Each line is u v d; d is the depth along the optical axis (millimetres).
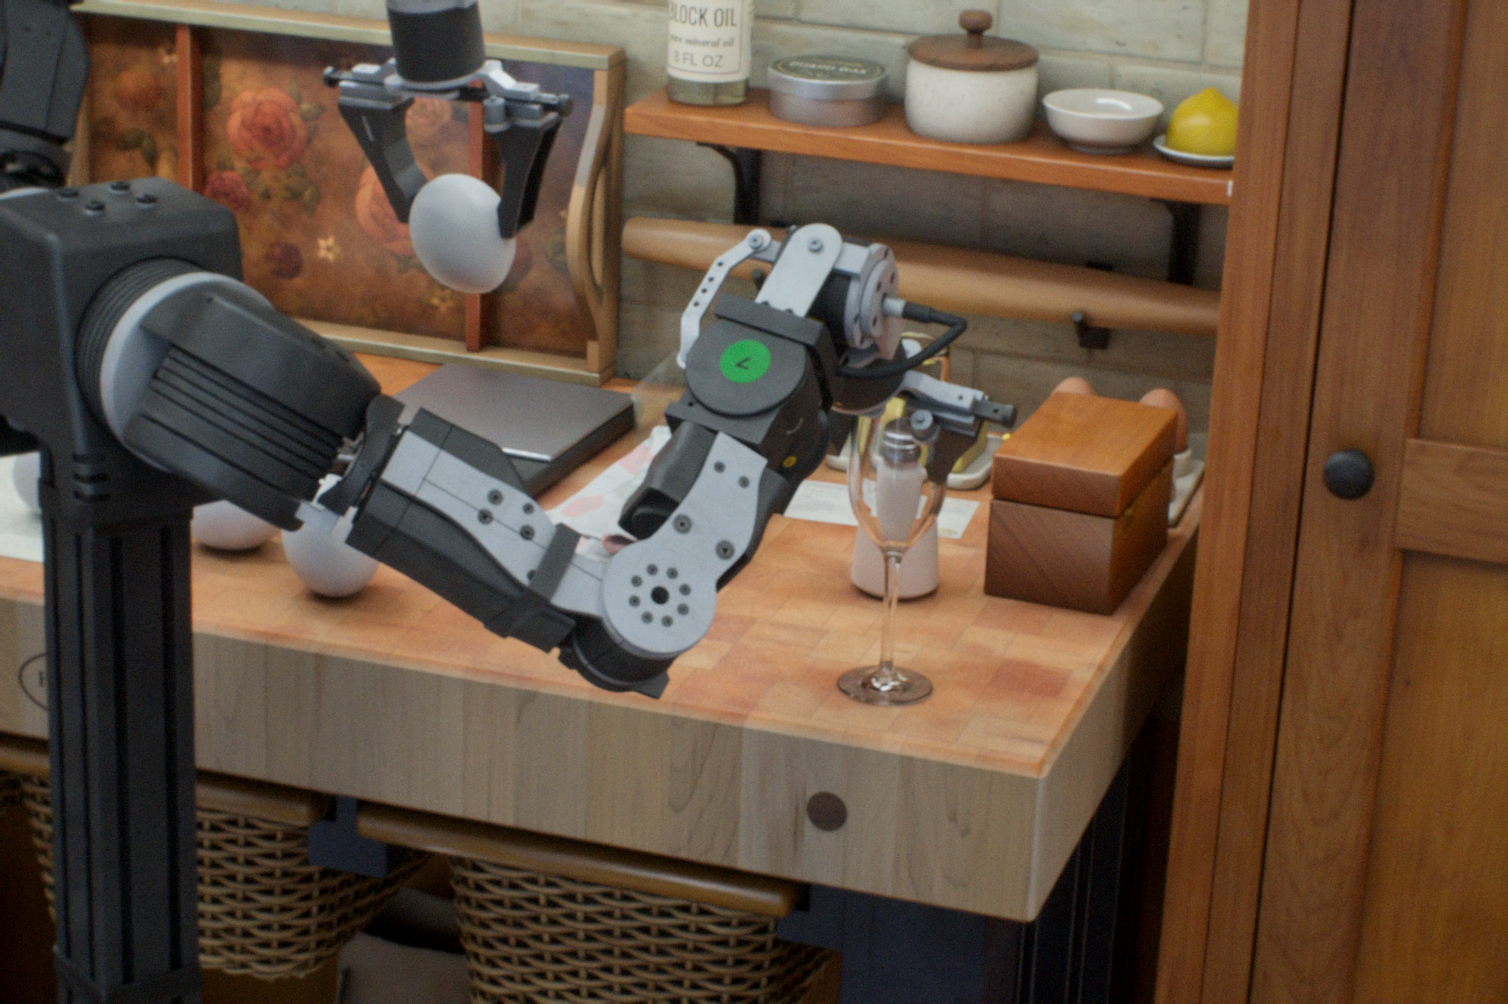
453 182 2054
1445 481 1986
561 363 2528
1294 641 2048
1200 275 2380
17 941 2915
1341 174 1947
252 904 2190
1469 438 1981
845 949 2003
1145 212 2378
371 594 2099
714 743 1953
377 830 2062
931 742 1920
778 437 1688
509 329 2552
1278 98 1944
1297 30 1929
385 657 2010
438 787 2023
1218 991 2141
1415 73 1914
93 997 1856
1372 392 1982
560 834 2007
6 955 2924
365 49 2515
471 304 2530
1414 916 2090
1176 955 2142
